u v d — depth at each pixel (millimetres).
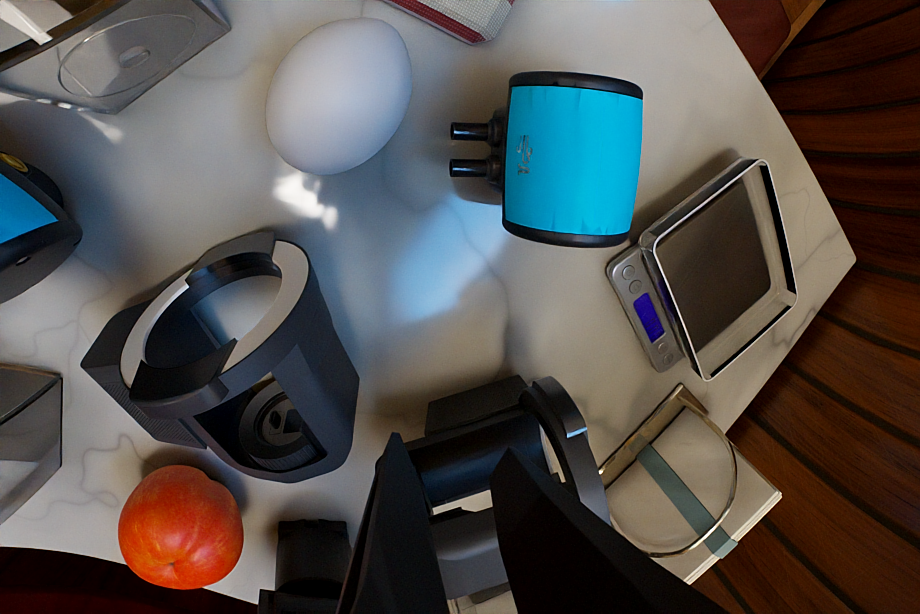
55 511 278
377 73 169
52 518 280
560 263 293
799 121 518
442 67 225
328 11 198
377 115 179
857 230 399
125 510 236
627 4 228
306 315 187
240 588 354
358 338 282
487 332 302
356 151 189
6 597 490
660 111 263
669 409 370
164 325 209
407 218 258
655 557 304
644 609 61
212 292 247
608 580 68
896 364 325
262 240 224
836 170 446
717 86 263
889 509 290
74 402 249
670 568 302
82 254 215
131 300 234
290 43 201
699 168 287
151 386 160
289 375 194
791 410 386
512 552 88
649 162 277
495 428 277
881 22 494
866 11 518
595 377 340
